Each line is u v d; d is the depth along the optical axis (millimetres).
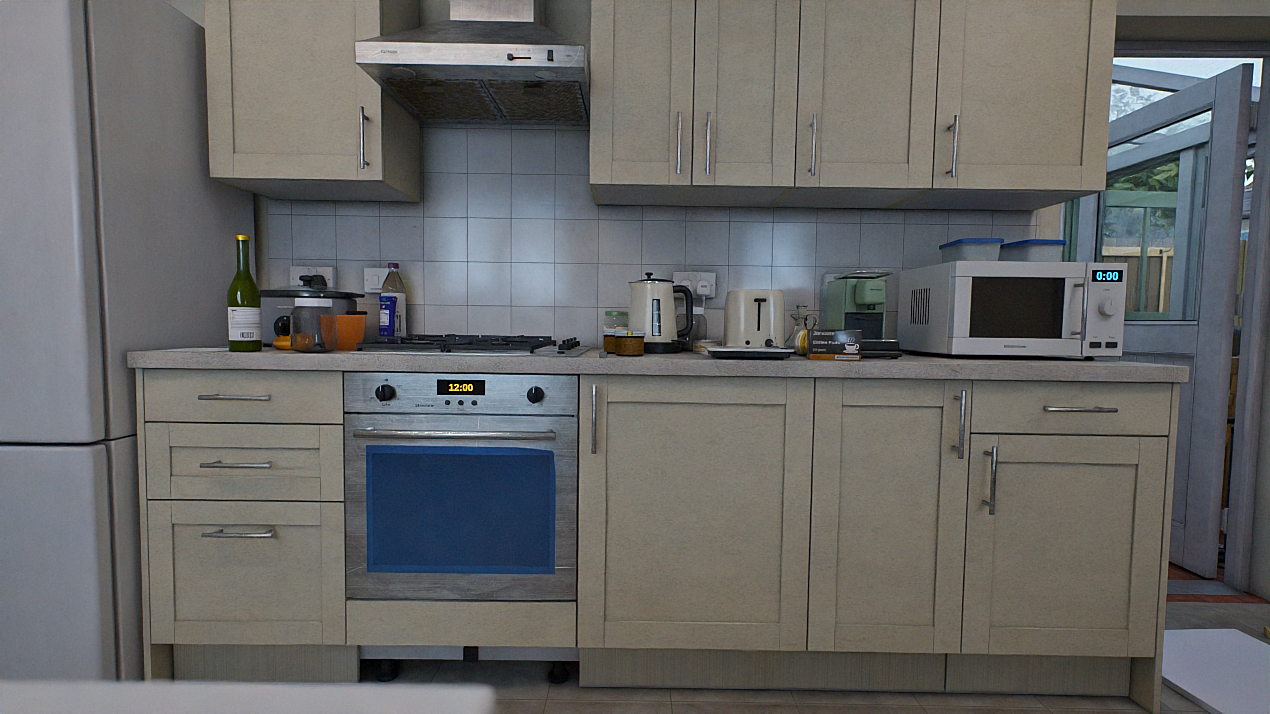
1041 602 1585
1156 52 2234
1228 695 1651
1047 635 1583
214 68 1749
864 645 1584
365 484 1559
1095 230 3084
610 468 1564
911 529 1574
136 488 1573
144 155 1584
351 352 1557
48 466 1439
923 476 1566
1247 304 2339
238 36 1751
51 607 1463
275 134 1767
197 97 1771
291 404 1547
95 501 1456
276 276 2095
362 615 1579
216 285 1858
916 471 1565
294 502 1561
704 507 1570
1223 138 2398
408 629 1581
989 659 1658
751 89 1761
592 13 1741
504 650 1685
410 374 1542
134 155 1553
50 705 245
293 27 1750
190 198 1747
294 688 258
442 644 1583
